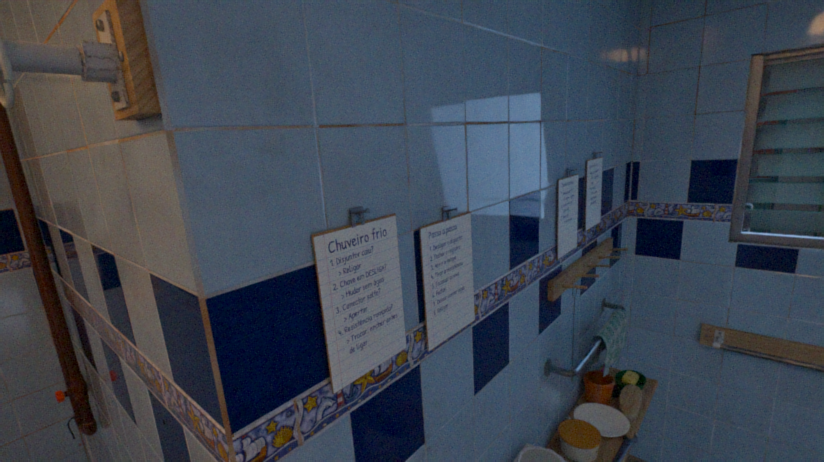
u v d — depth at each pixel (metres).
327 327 0.479
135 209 0.457
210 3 0.351
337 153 0.472
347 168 0.486
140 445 0.789
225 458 0.436
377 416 0.575
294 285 0.447
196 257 0.366
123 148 0.437
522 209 0.857
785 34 1.177
